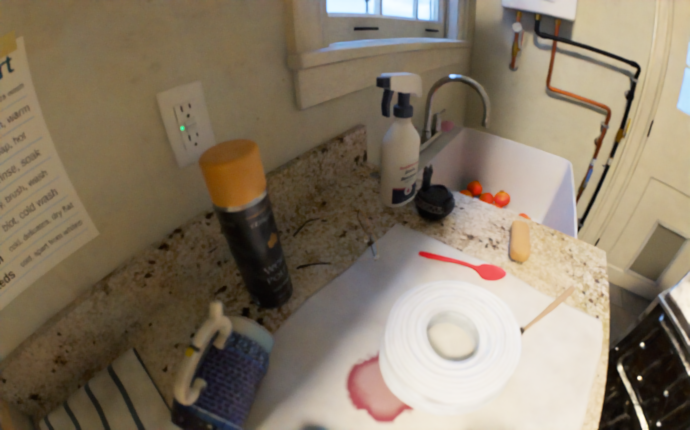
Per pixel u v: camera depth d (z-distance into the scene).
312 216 0.555
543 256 0.433
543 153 0.934
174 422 0.187
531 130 1.307
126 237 0.316
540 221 1.049
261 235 0.306
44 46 0.147
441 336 0.336
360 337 0.344
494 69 1.270
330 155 0.602
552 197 0.972
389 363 0.271
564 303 0.347
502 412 0.242
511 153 1.025
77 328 0.253
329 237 0.504
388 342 0.284
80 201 0.247
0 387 0.126
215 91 0.358
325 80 0.509
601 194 1.173
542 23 0.973
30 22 0.118
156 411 0.240
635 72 0.765
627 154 0.970
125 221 0.309
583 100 0.992
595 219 1.237
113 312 0.301
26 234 0.190
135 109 0.274
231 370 0.237
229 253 0.464
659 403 0.262
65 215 0.233
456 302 0.319
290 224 0.537
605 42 0.806
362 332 0.350
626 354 0.421
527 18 1.007
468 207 0.560
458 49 1.049
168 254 0.362
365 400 0.276
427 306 0.316
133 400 0.244
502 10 1.064
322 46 0.468
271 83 0.433
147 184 0.323
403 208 0.565
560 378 0.257
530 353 0.296
